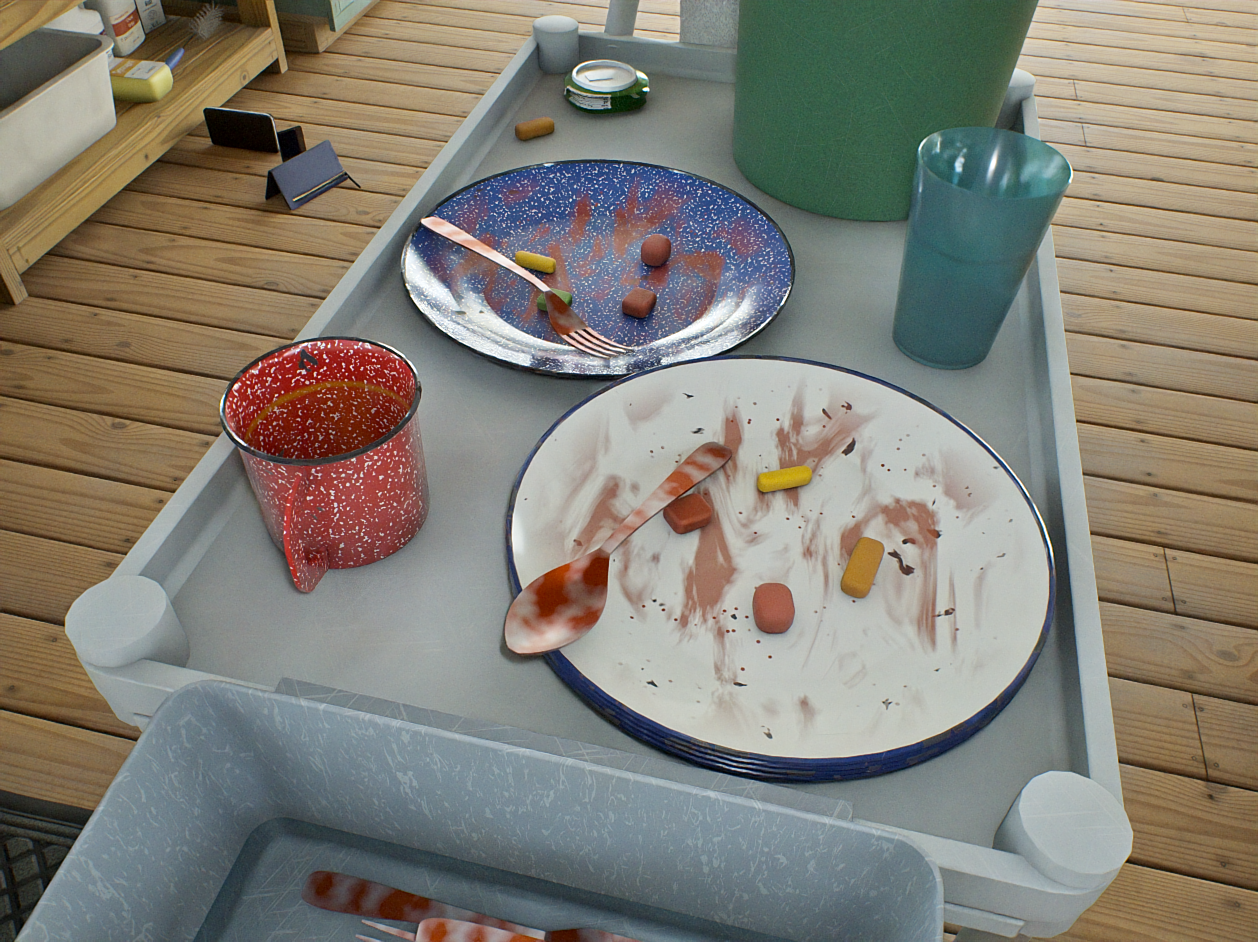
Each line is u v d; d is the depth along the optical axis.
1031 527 0.494
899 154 0.715
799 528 0.513
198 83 2.506
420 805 0.441
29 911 1.196
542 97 0.895
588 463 0.528
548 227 0.734
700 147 0.836
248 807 0.473
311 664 0.467
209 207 2.341
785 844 0.385
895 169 0.724
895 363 0.637
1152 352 2.034
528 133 0.831
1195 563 1.636
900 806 0.424
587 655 0.437
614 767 0.400
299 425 0.533
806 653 0.459
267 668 0.465
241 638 0.476
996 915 0.400
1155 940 1.209
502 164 0.807
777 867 0.402
